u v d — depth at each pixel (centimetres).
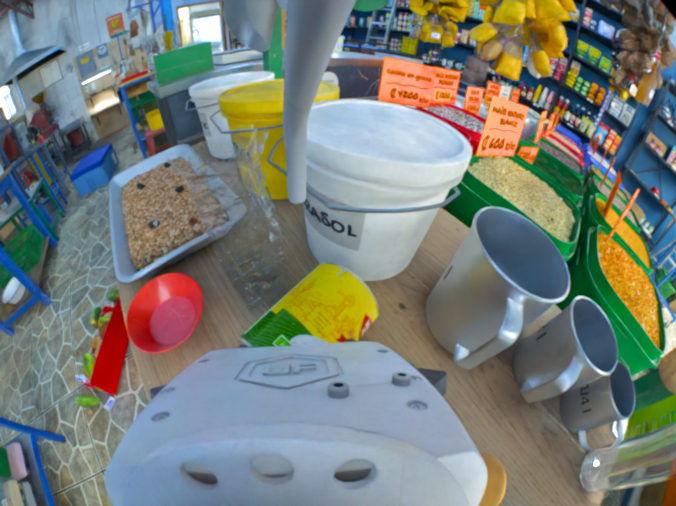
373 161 15.9
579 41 94.7
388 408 5.6
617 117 122.8
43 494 28.1
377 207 19.9
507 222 21.1
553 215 42.2
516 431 18.6
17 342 81.9
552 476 14.5
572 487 12.8
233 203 33.5
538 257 20.0
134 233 31.3
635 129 107.8
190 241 30.6
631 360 25.0
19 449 32.1
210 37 769.1
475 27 201.0
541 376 18.5
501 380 22.3
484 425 19.5
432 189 18.0
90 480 53.7
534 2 101.4
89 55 176.1
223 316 26.2
